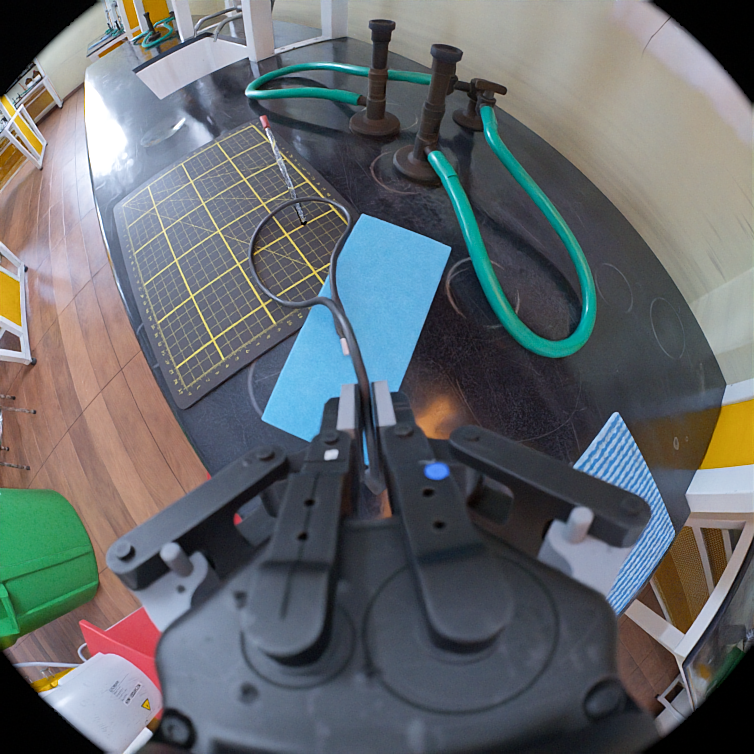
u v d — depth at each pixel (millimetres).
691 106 180
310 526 54
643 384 253
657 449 240
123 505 910
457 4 341
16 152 949
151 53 418
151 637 229
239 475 76
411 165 275
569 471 66
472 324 254
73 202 1213
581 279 253
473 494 86
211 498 68
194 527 59
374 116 279
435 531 51
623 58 218
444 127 311
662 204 388
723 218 270
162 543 53
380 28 164
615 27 168
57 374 992
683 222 366
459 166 295
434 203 280
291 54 359
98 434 959
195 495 68
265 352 240
